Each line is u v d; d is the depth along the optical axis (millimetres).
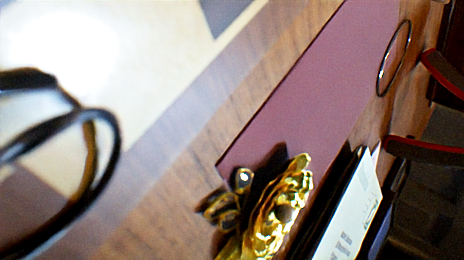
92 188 90
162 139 107
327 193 265
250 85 138
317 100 193
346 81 221
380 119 330
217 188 141
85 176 89
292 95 167
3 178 73
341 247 290
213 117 125
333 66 197
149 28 91
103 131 90
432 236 1358
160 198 115
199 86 114
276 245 182
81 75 80
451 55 454
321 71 186
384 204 428
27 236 82
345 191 245
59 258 91
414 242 1457
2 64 67
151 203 113
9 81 66
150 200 112
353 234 314
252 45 130
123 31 86
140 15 88
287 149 181
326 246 249
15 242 80
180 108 110
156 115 102
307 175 189
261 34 133
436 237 1352
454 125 865
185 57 105
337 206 241
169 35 97
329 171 253
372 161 304
